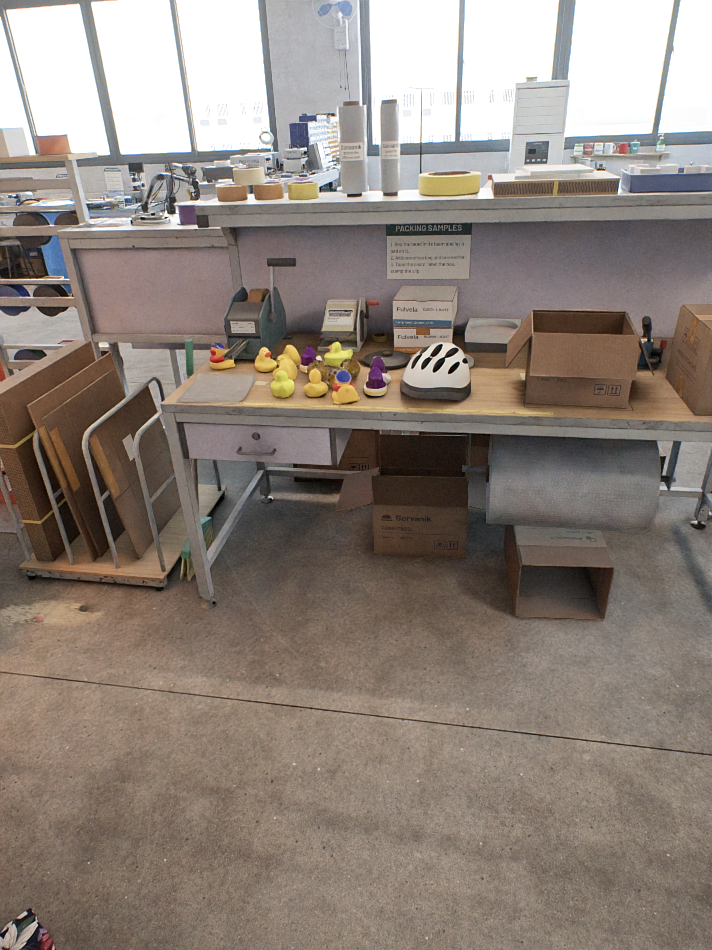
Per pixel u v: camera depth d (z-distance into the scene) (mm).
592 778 1673
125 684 2021
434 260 2288
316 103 6578
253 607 2314
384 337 2366
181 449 2006
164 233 2500
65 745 1830
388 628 2191
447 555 2514
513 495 2014
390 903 1428
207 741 1822
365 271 2353
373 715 1880
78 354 2591
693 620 2164
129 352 4977
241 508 2591
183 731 1855
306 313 2471
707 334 1642
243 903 1441
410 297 2176
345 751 1775
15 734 1871
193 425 1960
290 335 2488
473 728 1823
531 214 1937
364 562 2520
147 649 2151
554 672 1991
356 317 2304
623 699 1890
